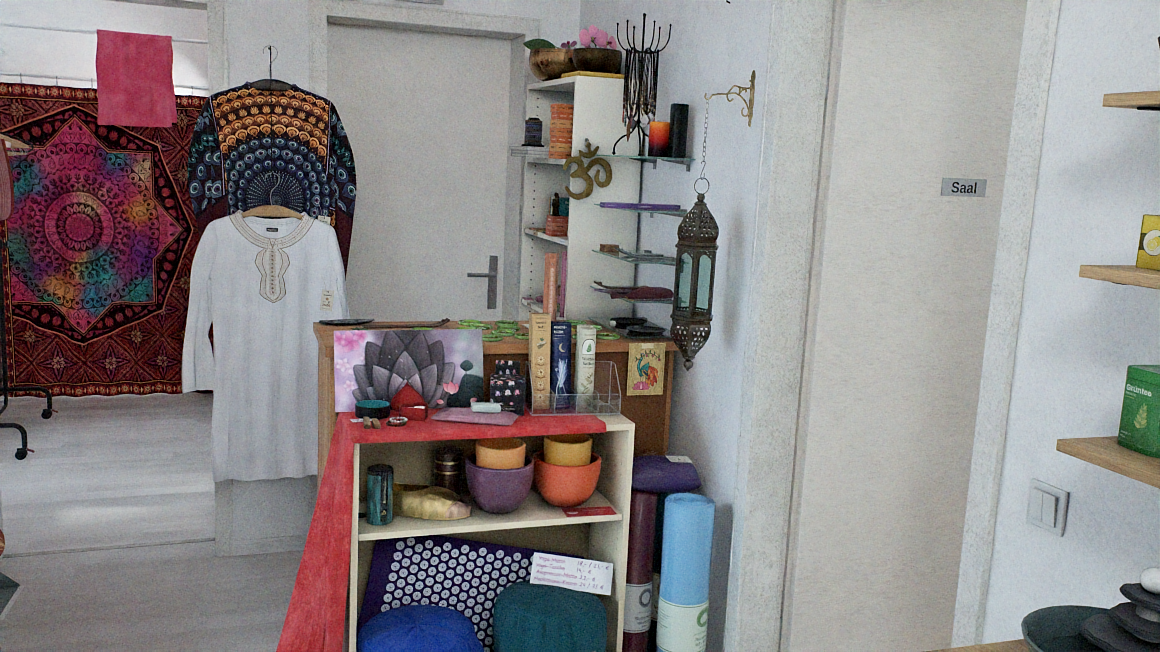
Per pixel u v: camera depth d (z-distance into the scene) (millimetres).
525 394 2984
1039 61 1800
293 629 2814
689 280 3179
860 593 3009
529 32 4056
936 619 3122
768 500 2847
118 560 3946
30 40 7152
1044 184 1810
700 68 3092
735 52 2881
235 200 3776
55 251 6160
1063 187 1770
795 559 2922
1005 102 2874
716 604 3030
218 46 3694
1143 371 1460
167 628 3421
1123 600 1666
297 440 3915
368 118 4124
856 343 2852
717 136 2990
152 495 4669
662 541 2904
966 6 2778
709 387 3056
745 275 2837
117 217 6236
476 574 3031
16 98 5936
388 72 4118
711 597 3060
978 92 2839
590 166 3423
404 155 4196
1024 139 1833
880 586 3029
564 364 2954
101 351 6307
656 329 3284
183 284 6417
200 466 5108
